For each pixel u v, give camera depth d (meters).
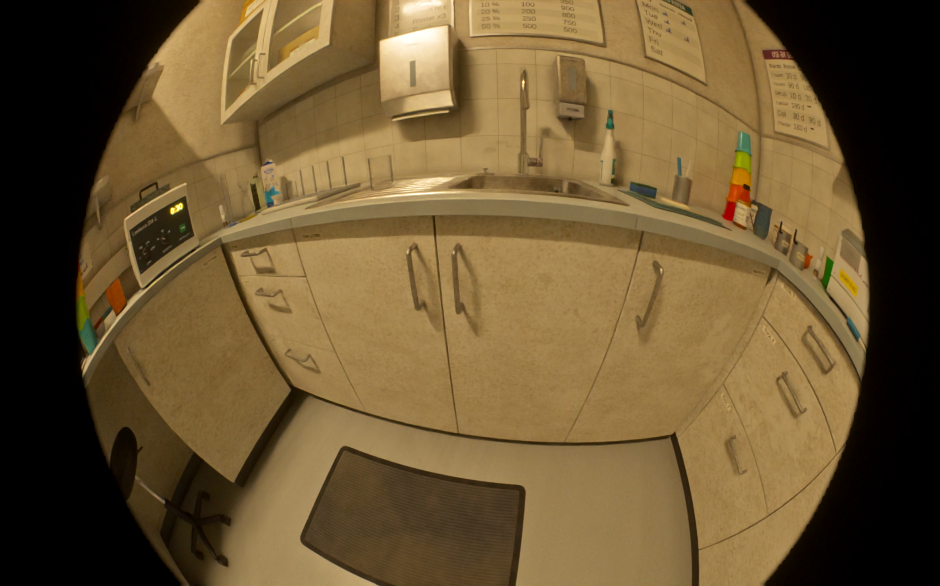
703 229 0.315
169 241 0.322
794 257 0.236
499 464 0.830
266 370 0.802
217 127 0.551
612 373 0.560
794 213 0.309
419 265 0.494
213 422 0.475
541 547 0.538
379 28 0.572
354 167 0.950
